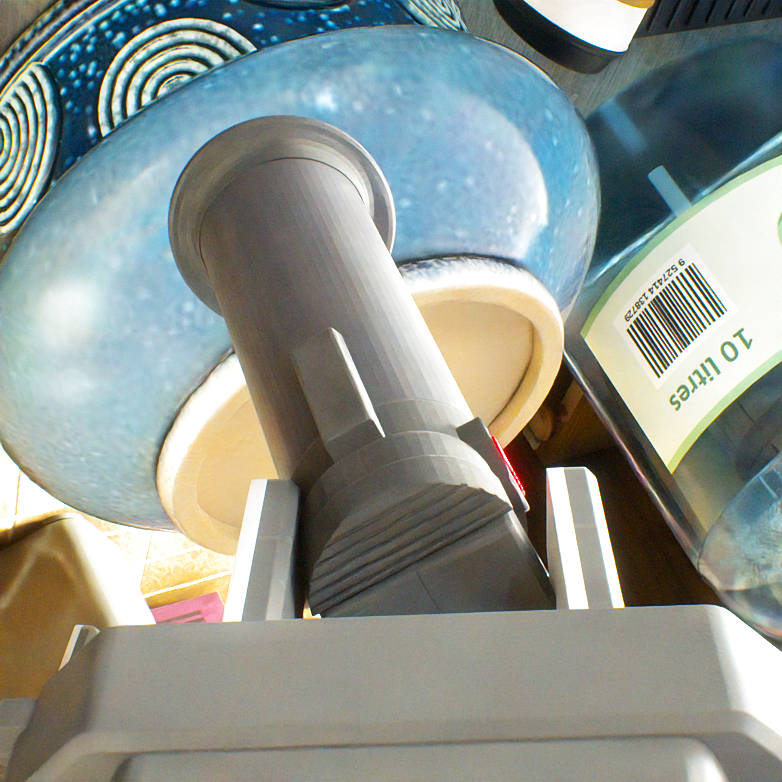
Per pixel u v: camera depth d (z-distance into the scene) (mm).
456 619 224
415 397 294
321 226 339
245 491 608
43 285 531
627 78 776
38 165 570
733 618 224
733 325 706
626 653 216
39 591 2561
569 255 612
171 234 373
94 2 572
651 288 736
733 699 207
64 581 2557
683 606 224
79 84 566
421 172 535
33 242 532
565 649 217
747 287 707
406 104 529
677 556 1525
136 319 530
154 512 614
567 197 593
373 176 379
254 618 245
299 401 302
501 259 569
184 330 532
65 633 2512
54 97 570
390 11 588
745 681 211
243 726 208
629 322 746
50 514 2628
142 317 530
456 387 310
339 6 575
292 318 318
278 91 515
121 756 208
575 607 243
